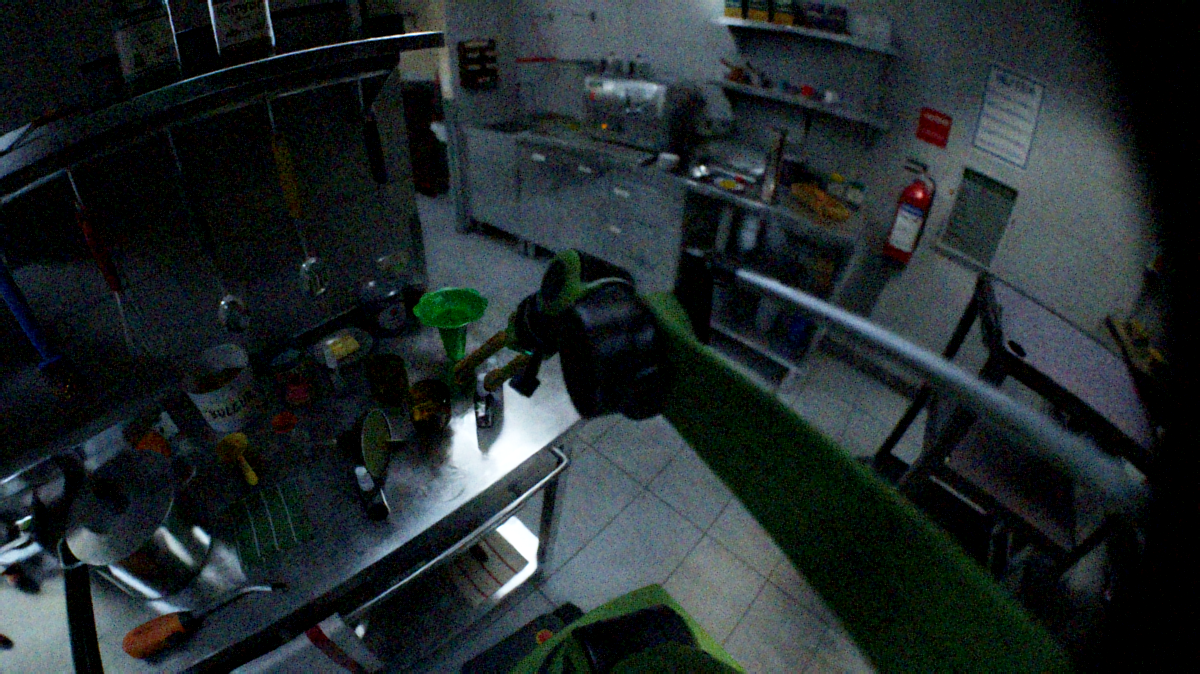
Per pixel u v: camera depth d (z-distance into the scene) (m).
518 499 0.703
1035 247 0.867
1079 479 0.053
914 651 0.090
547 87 2.959
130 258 0.730
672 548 1.373
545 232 2.858
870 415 1.644
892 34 1.096
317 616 1.015
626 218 2.271
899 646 0.099
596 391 0.316
